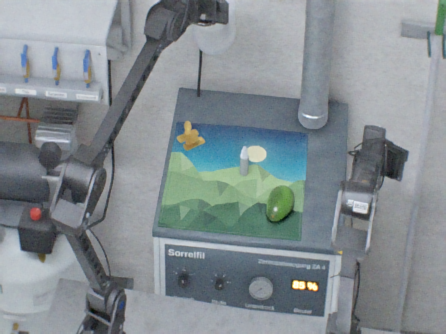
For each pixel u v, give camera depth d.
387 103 3.481
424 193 3.658
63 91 3.028
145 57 2.711
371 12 3.310
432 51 3.257
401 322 3.987
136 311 3.067
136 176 3.749
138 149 3.686
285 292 3.164
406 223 3.735
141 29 3.431
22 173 3.372
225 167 3.256
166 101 3.568
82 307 3.072
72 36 2.973
